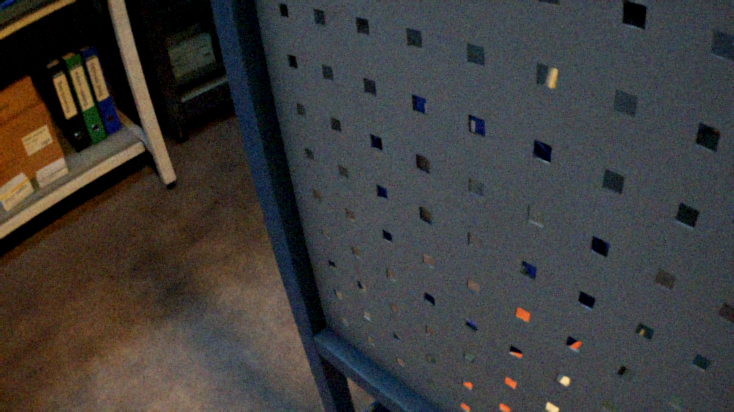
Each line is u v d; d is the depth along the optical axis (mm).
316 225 449
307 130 383
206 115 2002
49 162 1478
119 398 980
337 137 358
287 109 389
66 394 983
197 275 1280
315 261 489
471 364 375
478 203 286
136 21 1534
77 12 1703
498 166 261
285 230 460
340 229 420
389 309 427
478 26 226
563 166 229
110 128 1597
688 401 226
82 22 1738
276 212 447
